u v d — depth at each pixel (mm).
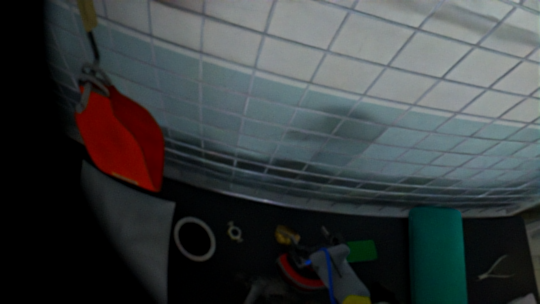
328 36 628
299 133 903
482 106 902
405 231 1163
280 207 973
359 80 743
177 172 976
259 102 765
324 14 586
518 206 1661
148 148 353
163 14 515
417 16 623
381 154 1063
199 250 715
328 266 615
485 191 1570
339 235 779
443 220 1167
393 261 1064
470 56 732
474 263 1210
